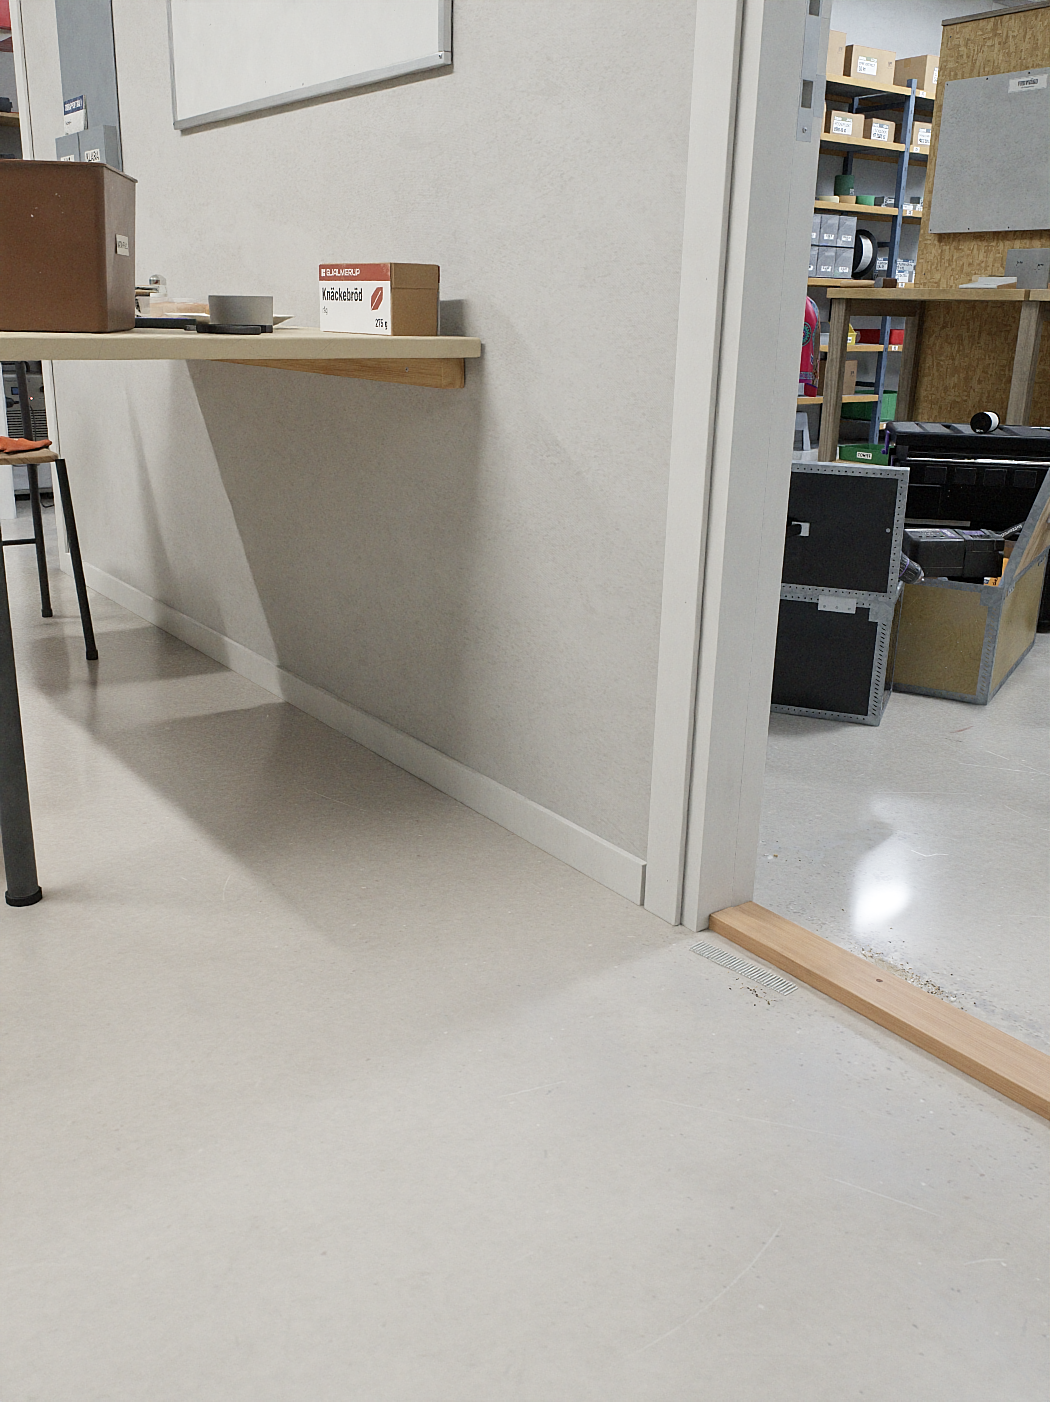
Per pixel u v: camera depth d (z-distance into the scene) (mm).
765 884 1801
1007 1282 1071
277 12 2137
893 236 7290
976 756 2342
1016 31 5058
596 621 1720
